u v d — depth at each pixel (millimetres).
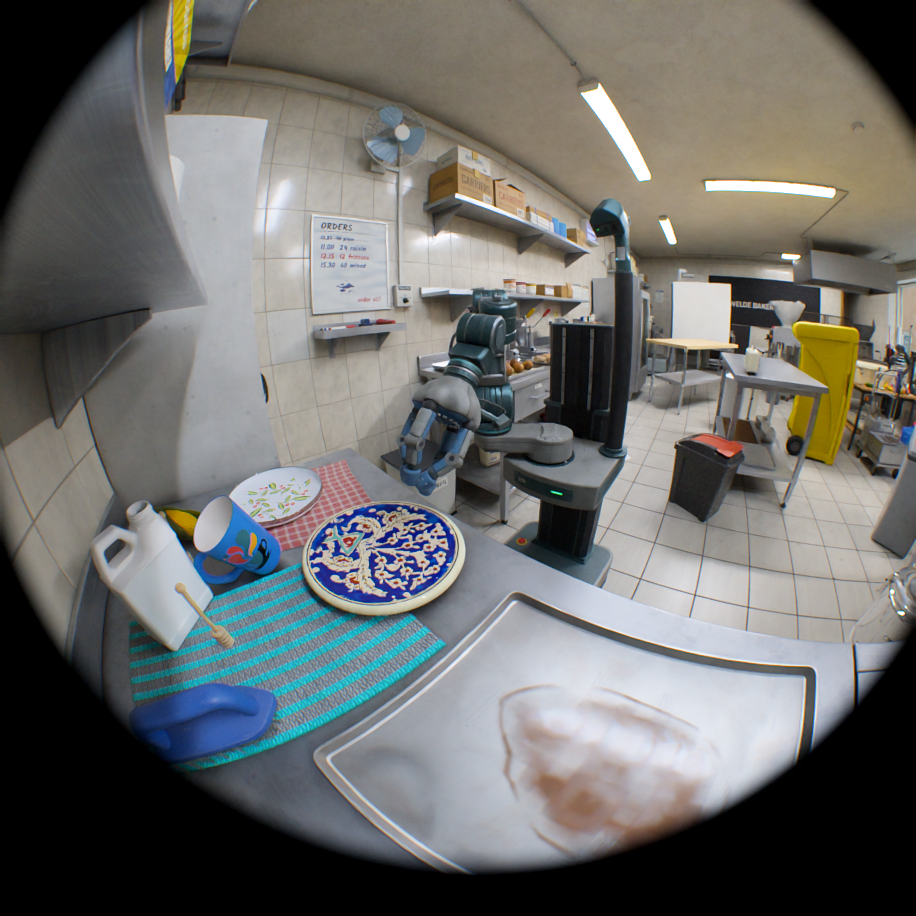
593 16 571
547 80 1131
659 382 4719
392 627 245
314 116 999
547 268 2888
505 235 2311
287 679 147
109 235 59
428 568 324
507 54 927
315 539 348
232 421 510
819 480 1248
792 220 2067
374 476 595
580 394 916
